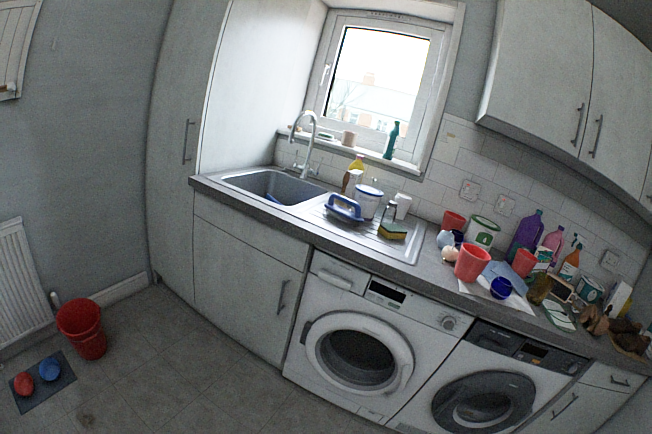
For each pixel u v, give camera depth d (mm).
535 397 632
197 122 962
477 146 1024
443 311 743
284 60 1221
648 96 303
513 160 959
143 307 1333
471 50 904
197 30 849
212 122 1006
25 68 396
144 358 1029
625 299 554
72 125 752
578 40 438
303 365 1102
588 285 739
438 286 667
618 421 308
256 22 928
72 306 882
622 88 388
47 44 439
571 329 540
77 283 995
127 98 967
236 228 1002
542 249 822
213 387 1038
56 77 568
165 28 940
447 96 1028
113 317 1164
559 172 856
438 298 743
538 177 917
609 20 294
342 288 855
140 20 792
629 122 413
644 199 436
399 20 1156
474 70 931
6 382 364
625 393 352
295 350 1094
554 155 778
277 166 1492
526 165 934
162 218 1258
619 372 393
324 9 1273
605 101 460
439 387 819
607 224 755
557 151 679
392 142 1187
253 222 953
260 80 1143
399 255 784
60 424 449
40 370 579
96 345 861
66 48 540
